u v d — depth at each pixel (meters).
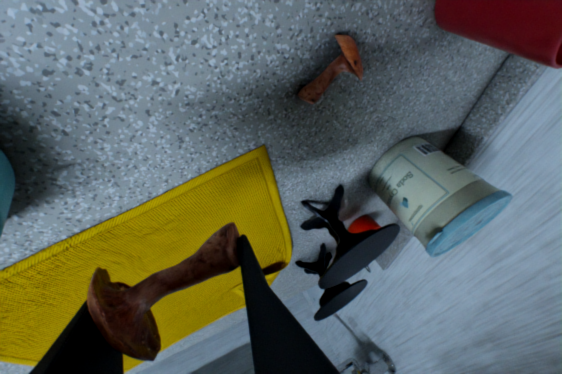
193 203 0.253
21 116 0.148
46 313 0.265
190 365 1.091
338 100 0.250
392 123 0.315
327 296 0.434
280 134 0.246
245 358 1.122
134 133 0.183
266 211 0.318
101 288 0.089
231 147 0.230
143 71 0.160
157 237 0.263
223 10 0.157
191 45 0.162
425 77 0.285
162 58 0.159
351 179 0.361
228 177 0.251
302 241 0.424
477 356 0.505
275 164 0.271
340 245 0.309
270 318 0.070
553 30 0.165
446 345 0.566
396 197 0.335
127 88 0.162
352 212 0.436
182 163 0.218
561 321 0.369
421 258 0.563
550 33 0.167
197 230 0.284
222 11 0.157
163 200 0.233
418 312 0.616
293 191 0.318
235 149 0.233
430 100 0.319
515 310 0.419
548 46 0.172
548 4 0.162
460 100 0.351
